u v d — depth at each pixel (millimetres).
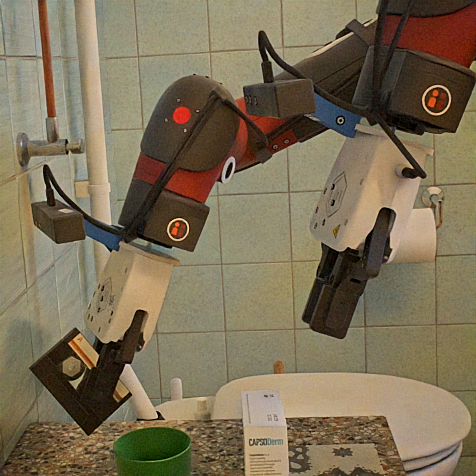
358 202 660
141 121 1796
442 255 1793
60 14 1376
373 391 1503
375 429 1011
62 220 799
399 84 643
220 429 1037
